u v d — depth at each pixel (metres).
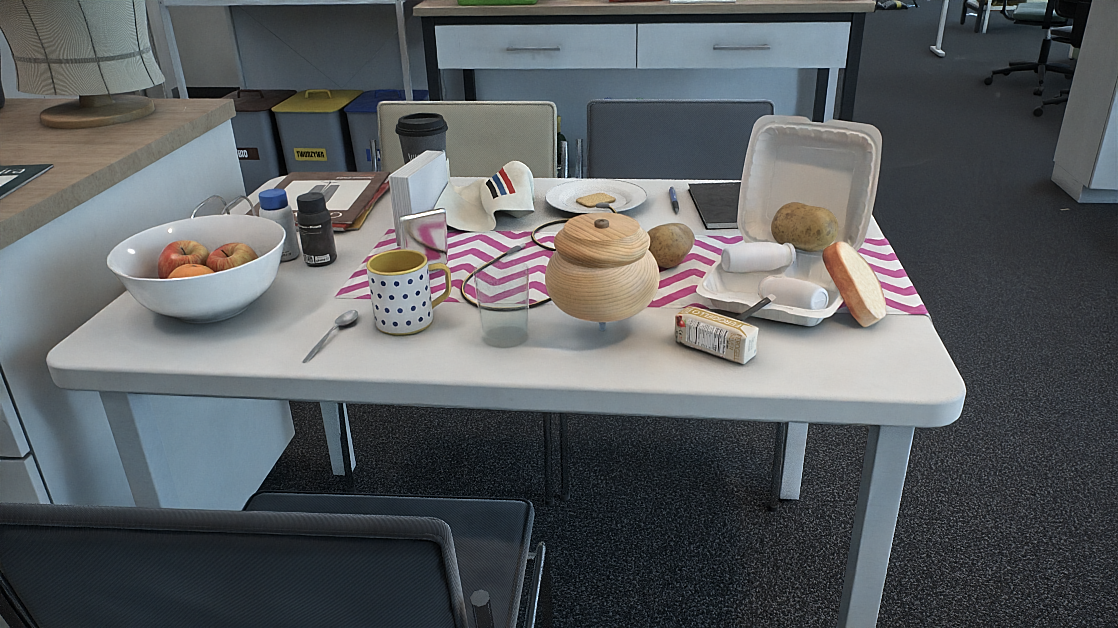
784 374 1.075
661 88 3.543
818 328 1.178
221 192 1.764
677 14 2.839
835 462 2.112
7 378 1.203
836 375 1.070
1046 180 3.884
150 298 1.164
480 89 3.631
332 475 2.117
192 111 1.691
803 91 3.483
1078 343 2.592
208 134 1.707
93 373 1.138
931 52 6.467
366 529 0.736
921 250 3.231
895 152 4.308
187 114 1.671
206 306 1.177
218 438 1.782
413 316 1.179
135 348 1.177
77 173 1.353
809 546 1.856
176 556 0.761
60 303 1.304
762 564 1.812
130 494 1.491
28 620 0.872
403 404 1.106
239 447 1.873
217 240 1.343
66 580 0.794
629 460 2.140
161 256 1.248
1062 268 3.060
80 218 1.342
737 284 1.278
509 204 1.519
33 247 1.245
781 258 1.265
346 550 0.744
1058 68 5.364
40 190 1.284
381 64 3.630
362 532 0.735
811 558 1.824
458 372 1.099
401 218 1.288
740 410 1.050
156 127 1.590
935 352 1.113
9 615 0.851
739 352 1.086
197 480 1.706
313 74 3.684
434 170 1.494
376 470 2.130
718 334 1.093
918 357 1.103
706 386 1.055
